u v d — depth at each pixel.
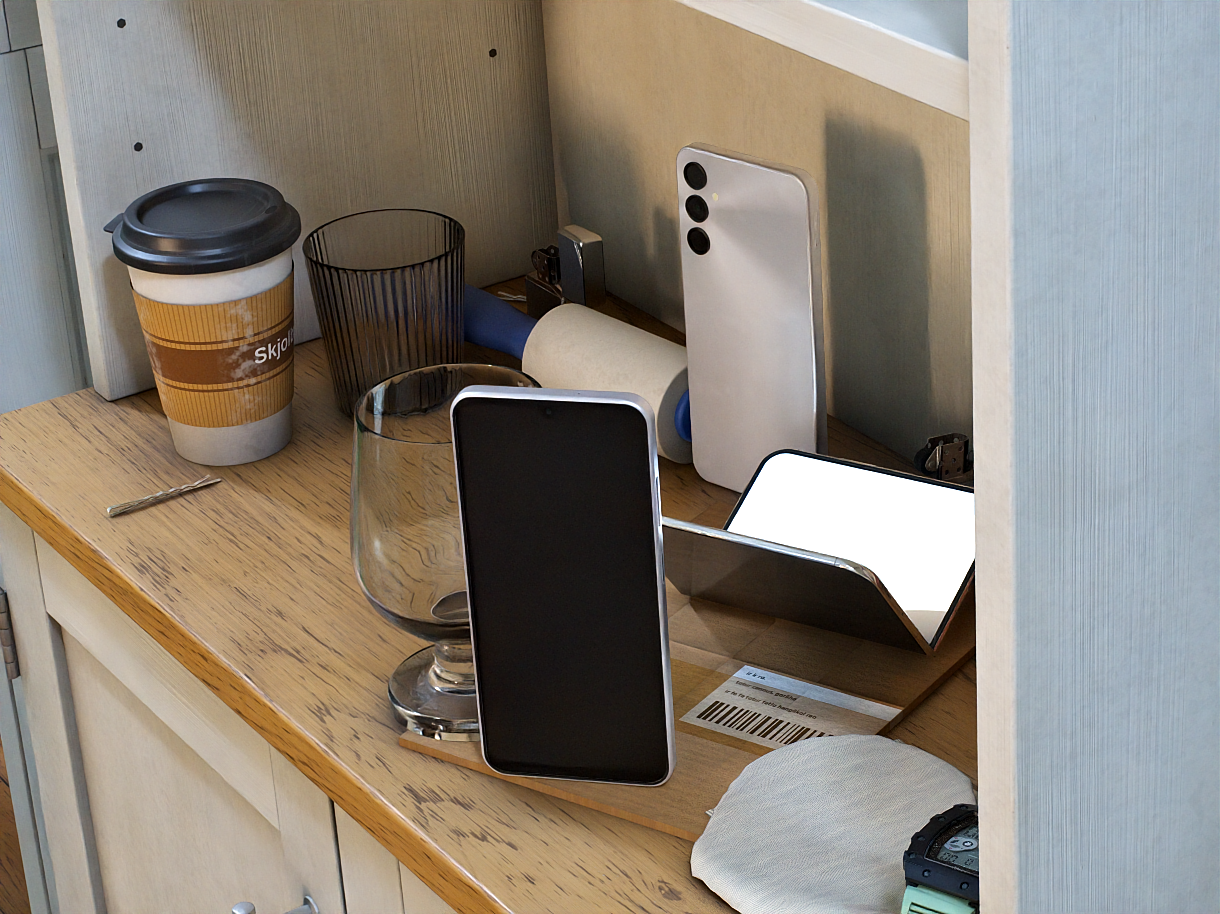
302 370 1.614
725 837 1.183
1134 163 0.915
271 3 1.564
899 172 1.416
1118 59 0.897
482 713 1.228
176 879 1.538
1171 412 0.960
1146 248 0.930
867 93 1.420
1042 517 0.945
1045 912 1.009
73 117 1.526
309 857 1.349
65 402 1.597
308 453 1.525
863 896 1.143
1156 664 0.997
